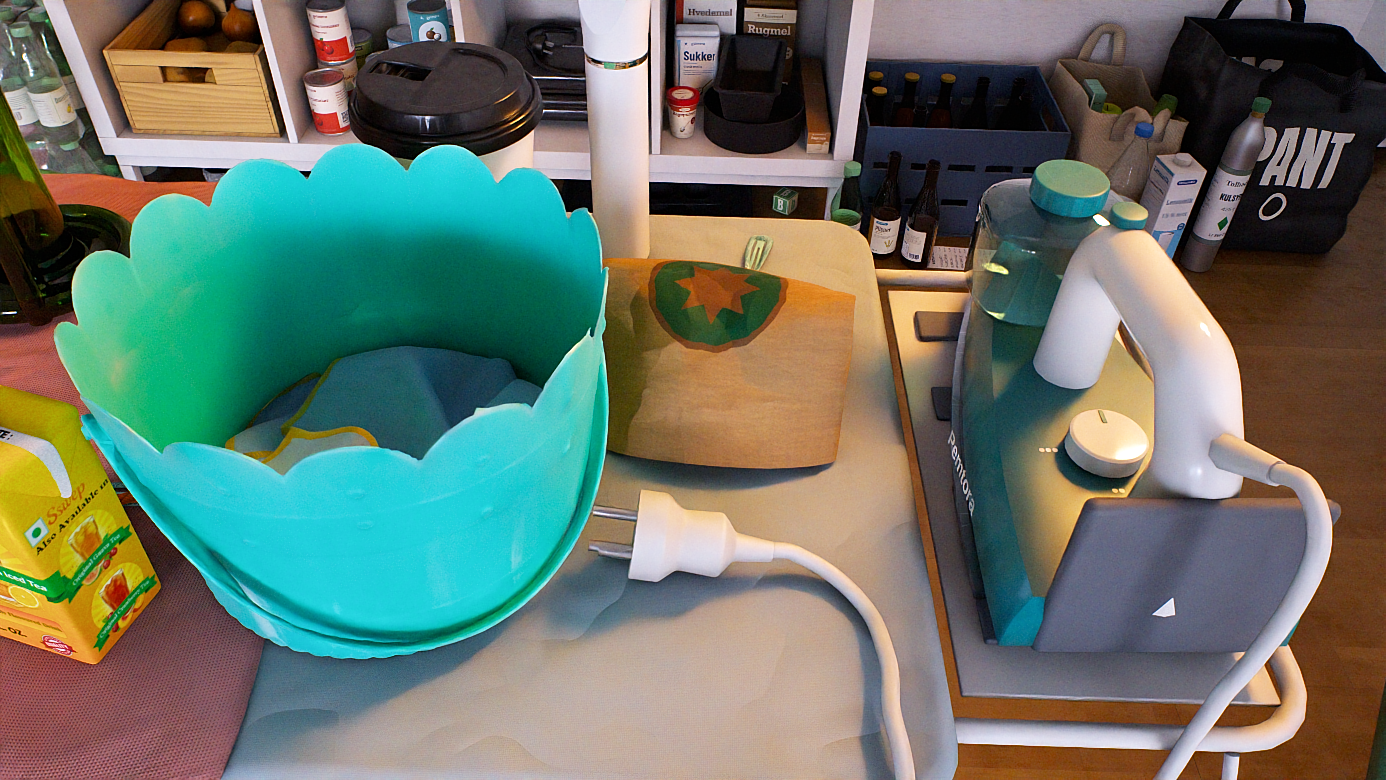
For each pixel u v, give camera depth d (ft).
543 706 1.287
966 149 6.772
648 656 1.343
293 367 1.608
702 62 6.910
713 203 7.265
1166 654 1.425
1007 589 1.344
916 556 1.480
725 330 1.553
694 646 1.356
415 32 6.585
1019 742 1.327
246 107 6.546
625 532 1.495
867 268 1.996
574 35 7.006
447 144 1.545
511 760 1.234
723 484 1.569
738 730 1.269
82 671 1.304
